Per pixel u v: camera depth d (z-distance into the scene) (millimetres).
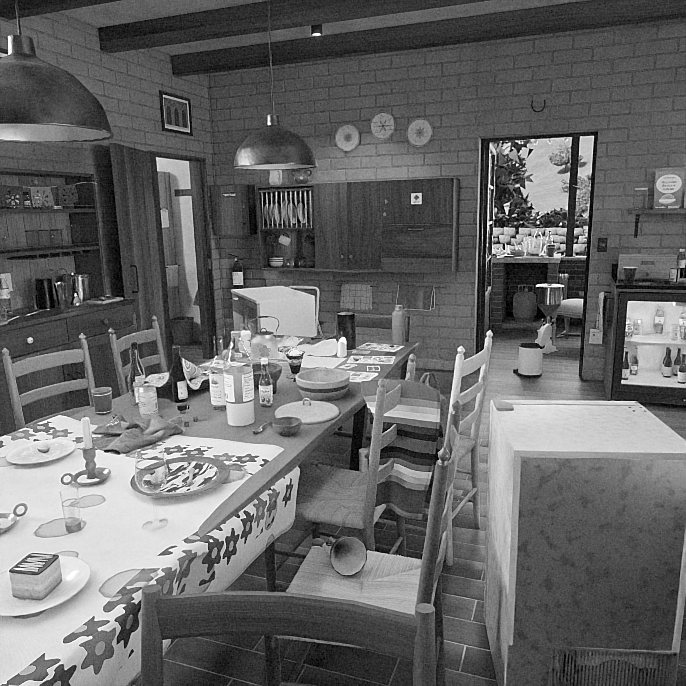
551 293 6196
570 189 7749
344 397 2459
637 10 4135
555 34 4863
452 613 2296
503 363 5986
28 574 1170
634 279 4742
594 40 4779
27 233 4059
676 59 4618
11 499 1627
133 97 4987
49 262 4245
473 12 4428
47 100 1337
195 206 6139
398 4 3797
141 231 4863
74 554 1353
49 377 3713
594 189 5072
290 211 5806
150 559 1300
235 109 5954
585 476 1634
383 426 2147
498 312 7702
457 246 5425
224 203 6053
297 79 5676
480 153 5339
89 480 1713
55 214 4272
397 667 2031
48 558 1218
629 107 4793
